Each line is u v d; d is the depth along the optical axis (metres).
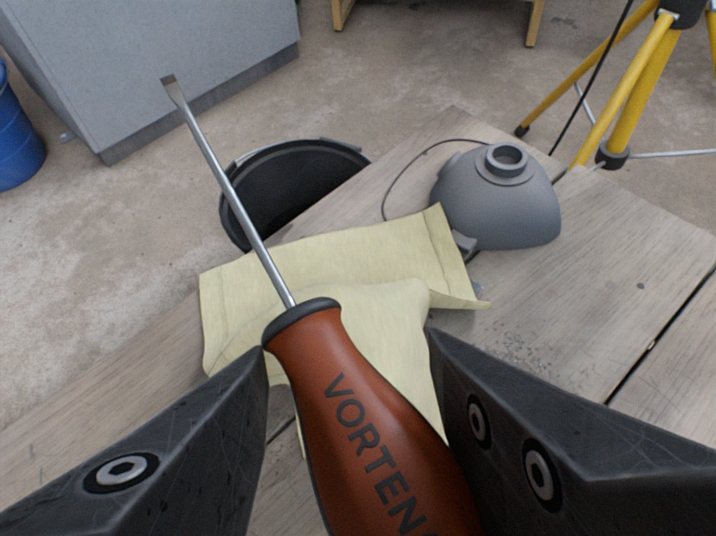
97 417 0.397
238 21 1.353
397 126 1.361
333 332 0.096
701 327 0.405
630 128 0.885
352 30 1.651
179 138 1.396
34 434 0.392
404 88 1.454
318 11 1.735
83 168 1.352
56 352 1.032
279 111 1.434
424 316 0.393
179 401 0.078
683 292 0.424
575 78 1.003
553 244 0.462
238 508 0.081
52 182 1.329
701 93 1.351
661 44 0.758
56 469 0.376
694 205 1.135
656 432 0.056
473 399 0.076
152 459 0.060
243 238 0.971
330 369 0.092
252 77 1.504
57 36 1.076
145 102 1.302
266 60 1.503
